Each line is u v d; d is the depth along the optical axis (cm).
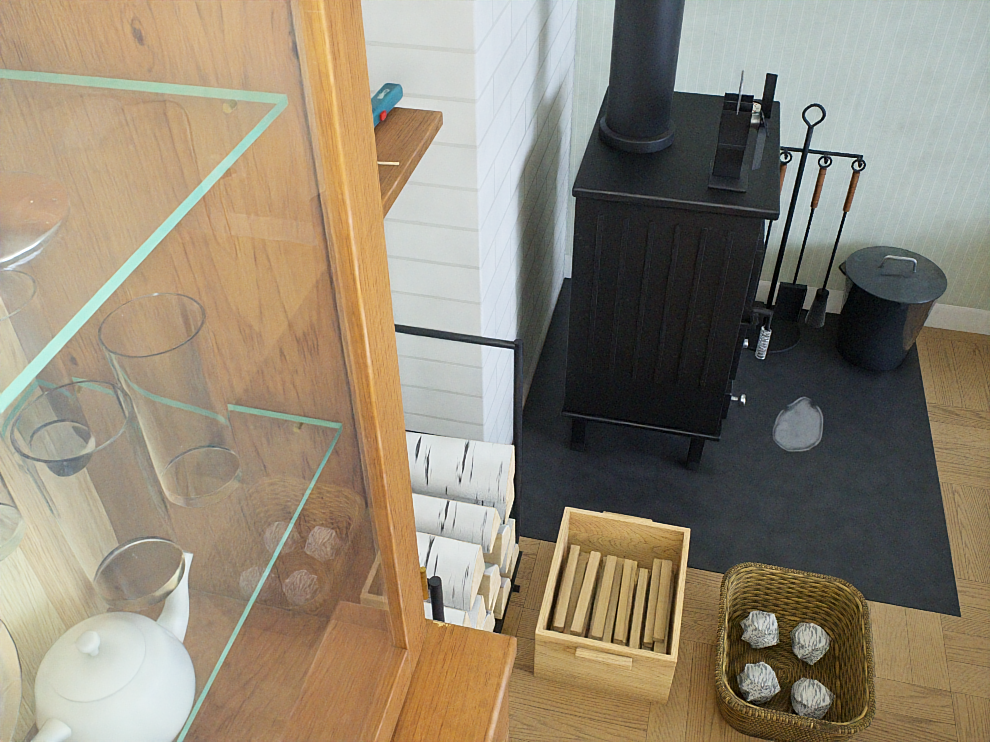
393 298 162.1
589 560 177.8
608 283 178.0
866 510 198.4
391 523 69.2
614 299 180.1
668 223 166.0
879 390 227.6
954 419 219.8
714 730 161.2
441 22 126.6
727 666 169.7
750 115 153.7
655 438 215.9
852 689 161.2
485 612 147.9
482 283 156.0
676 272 172.5
